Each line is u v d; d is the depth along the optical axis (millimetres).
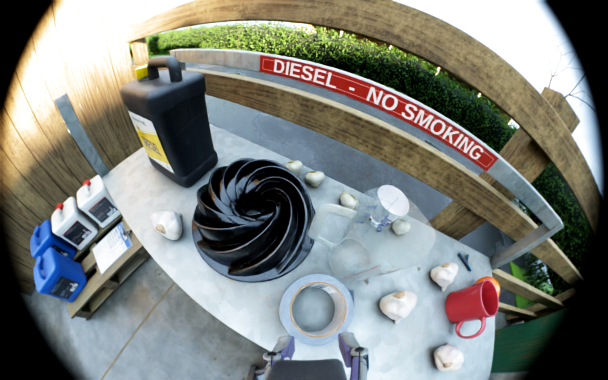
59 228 355
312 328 209
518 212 246
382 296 254
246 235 226
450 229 454
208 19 335
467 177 305
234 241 225
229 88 480
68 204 451
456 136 211
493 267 293
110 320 417
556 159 120
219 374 452
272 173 323
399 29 210
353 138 410
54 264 238
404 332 203
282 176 322
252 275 251
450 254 325
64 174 497
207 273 242
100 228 656
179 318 606
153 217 235
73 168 561
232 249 212
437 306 234
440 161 326
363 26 236
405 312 193
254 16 297
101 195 608
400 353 174
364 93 252
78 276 369
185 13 336
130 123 916
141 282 660
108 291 515
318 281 228
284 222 257
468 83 201
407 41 218
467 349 148
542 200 138
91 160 259
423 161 350
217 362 498
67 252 405
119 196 288
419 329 204
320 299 245
